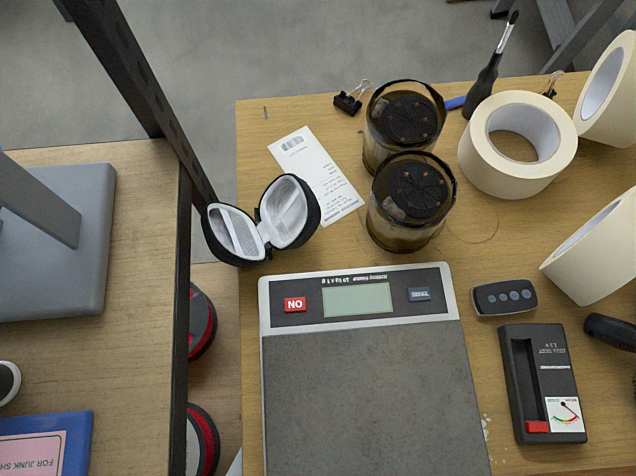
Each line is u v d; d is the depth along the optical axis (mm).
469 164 508
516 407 417
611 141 493
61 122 1603
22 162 460
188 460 639
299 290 447
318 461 382
